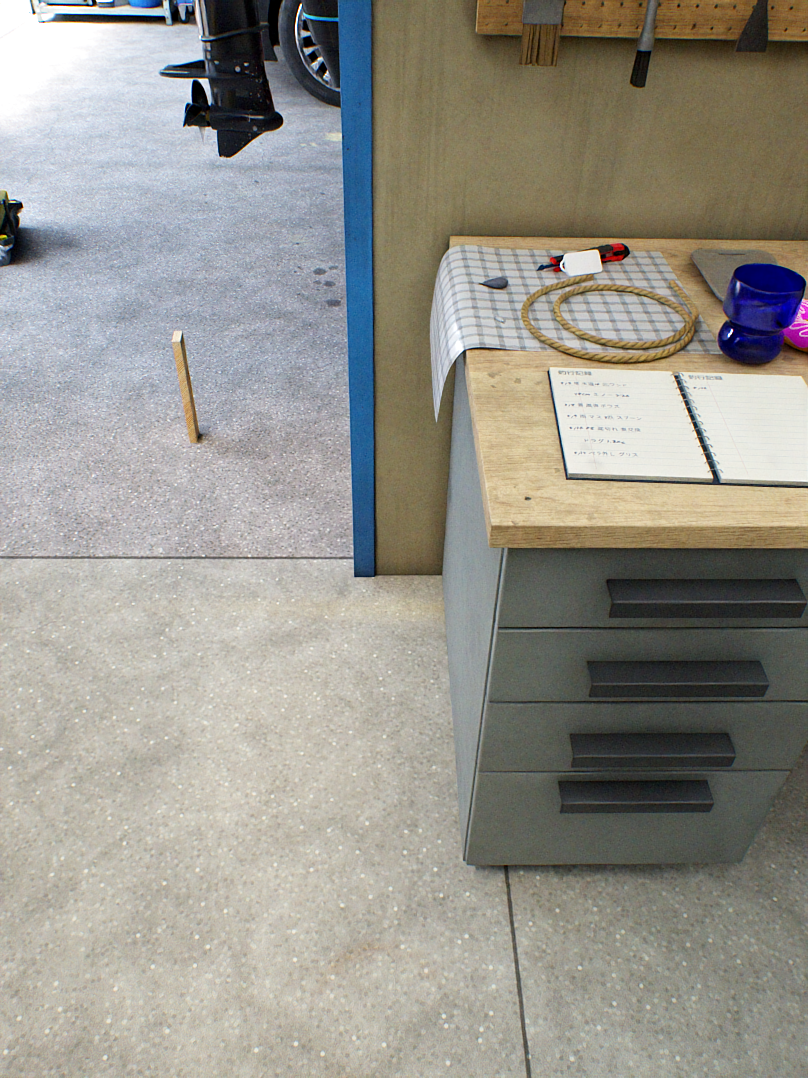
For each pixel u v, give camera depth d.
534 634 0.945
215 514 1.964
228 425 2.237
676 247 1.323
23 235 3.131
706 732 1.072
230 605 1.748
